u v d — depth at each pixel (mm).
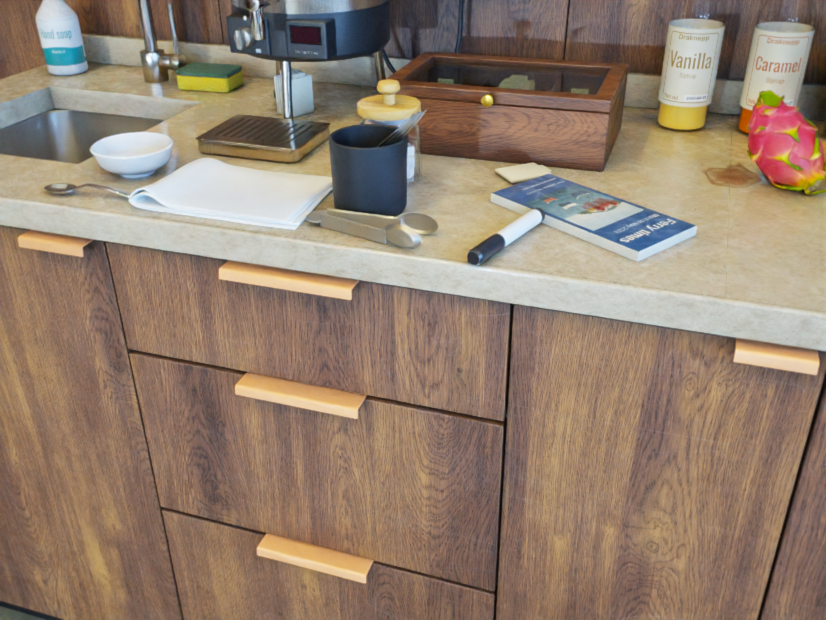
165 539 1245
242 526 1172
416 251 862
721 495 886
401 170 918
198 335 1026
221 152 1119
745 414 832
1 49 1663
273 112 1301
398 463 1018
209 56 1501
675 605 979
